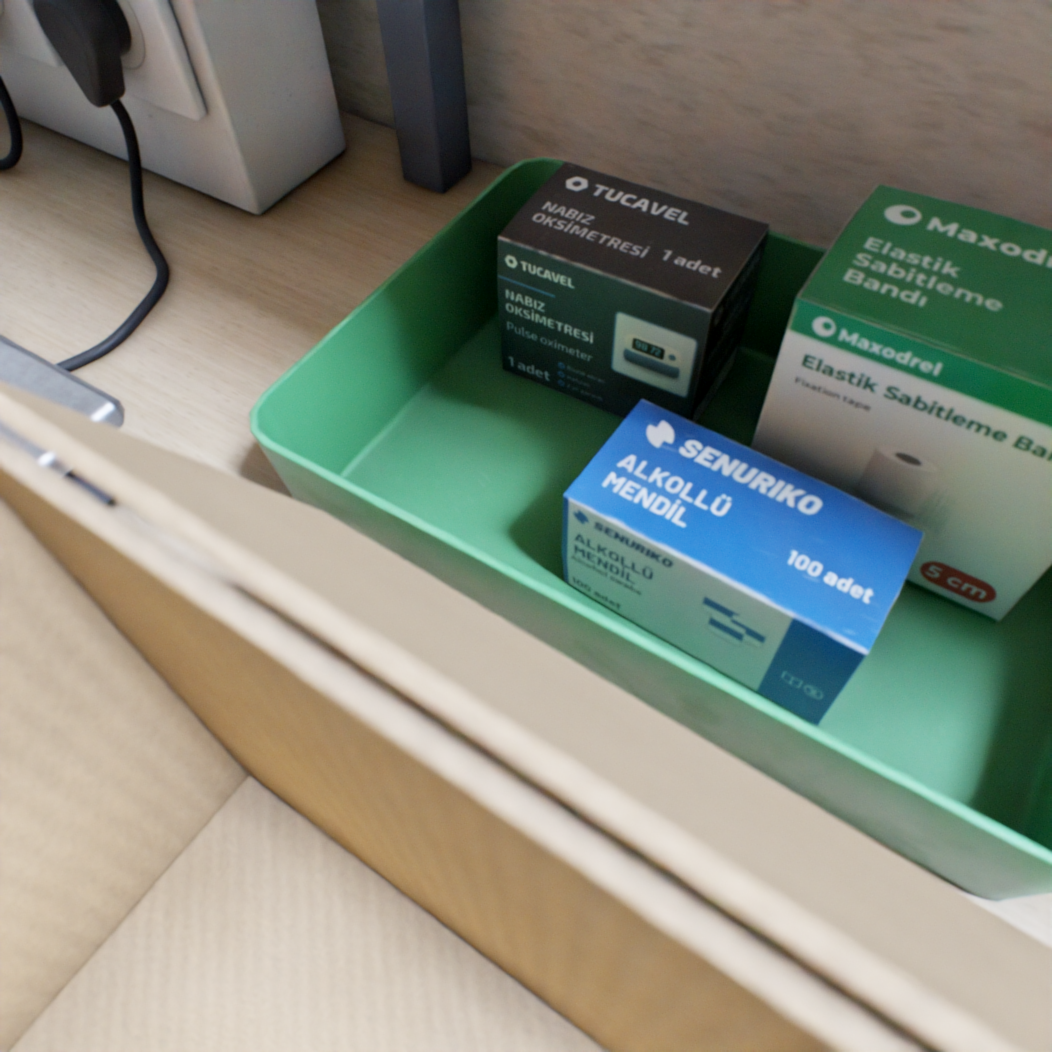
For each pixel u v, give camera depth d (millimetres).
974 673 295
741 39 367
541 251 319
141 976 242
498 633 182
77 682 189
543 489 346
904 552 259
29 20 426
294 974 242
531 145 470
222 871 258
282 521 166
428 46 403
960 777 275
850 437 280
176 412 379
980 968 108
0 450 129
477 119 478
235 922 250
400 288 341
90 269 438
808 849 126
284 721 145
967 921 144
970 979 98
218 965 243
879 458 280
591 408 371
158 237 452
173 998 239
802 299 251
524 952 181
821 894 99
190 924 250
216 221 459
